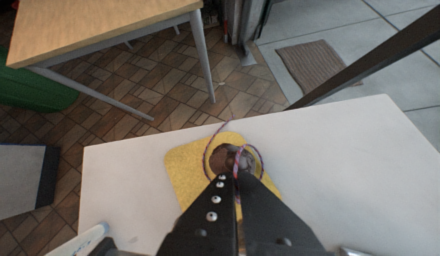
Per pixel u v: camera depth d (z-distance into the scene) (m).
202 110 1.014
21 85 0.911
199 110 1.018
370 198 0.171
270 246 0.053
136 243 0.195
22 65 0.368
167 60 1.236
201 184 0.204
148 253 0.189
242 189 0.098
